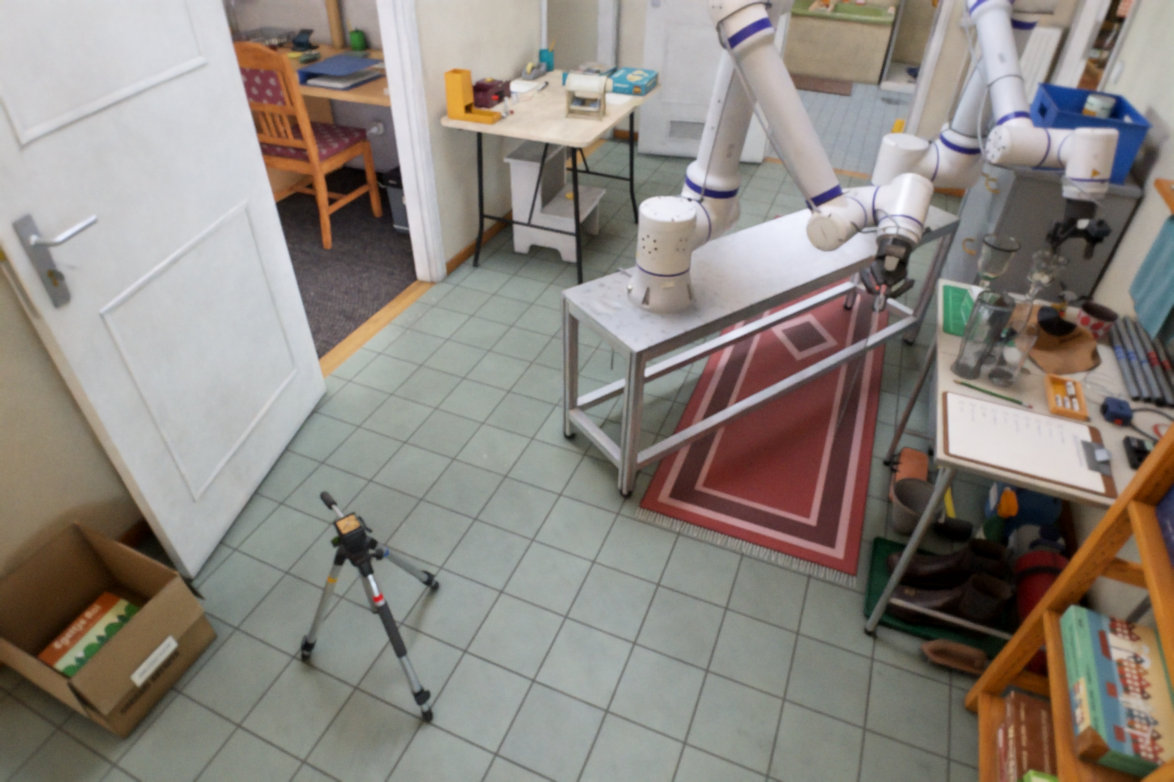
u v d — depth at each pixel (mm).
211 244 1817
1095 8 3303
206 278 1813
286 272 2200
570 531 2069
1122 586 1656
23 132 1226
